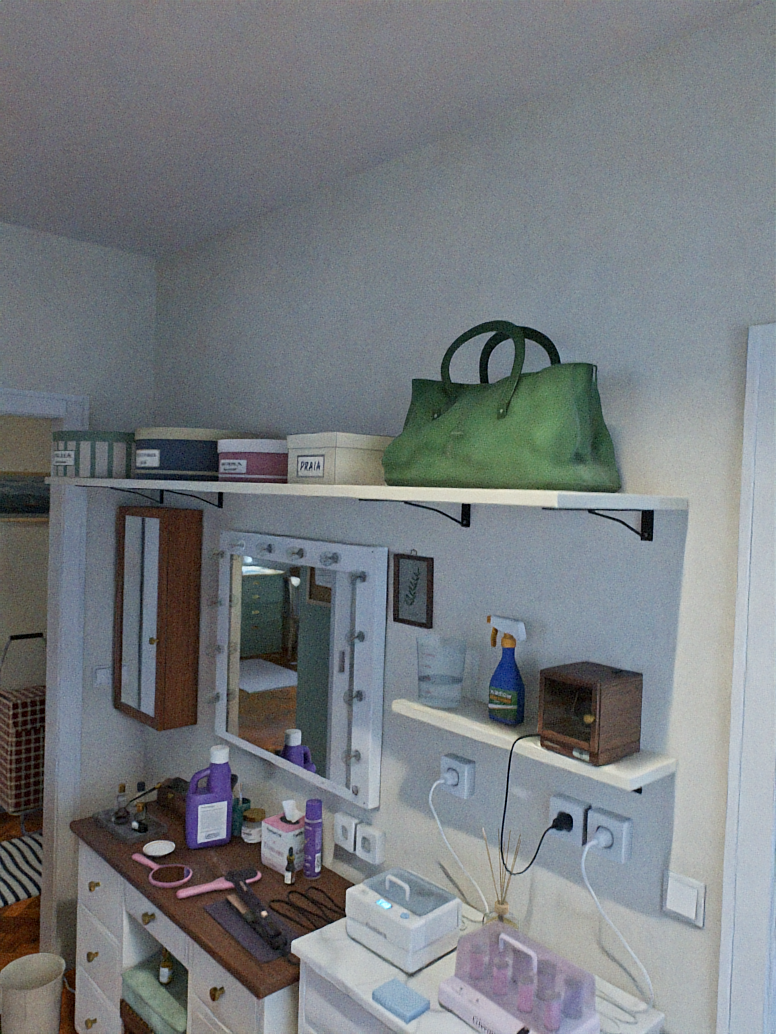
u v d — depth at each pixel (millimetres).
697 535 1476
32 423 4373
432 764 1981
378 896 1682
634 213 1576
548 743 1511
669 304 1520
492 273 1847
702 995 1463
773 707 1357
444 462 1562
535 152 1757
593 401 1487
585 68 1626
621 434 1595
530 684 1758
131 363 3066
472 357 1891
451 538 1938
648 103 1555
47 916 2986
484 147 1868
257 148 2064
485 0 1412
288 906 2036
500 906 1683
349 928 1698
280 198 2417
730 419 1431
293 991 1780
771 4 1383
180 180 2300
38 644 4445
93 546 2995
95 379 2973
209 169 2212
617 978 1594
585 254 1660
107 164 2201
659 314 1535
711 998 1451
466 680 1899
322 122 1905
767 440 1368
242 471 2040
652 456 1544
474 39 1535
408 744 2045
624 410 1590
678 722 1501
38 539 4421
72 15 1500
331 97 1781
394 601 2058
